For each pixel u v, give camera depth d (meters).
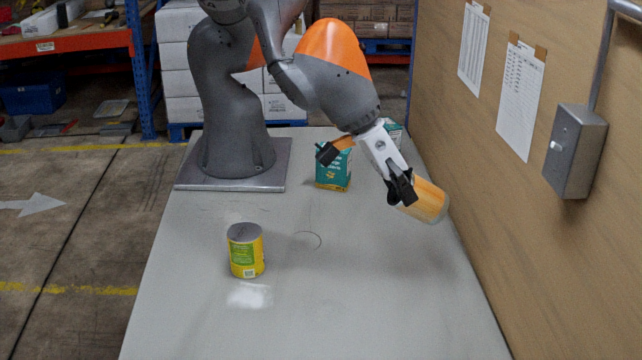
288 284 1.057
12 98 3.888
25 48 3.094
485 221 1.032
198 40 1.232
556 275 0.728
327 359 0.884
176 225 1.232
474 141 1.085
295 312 0.987
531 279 0.816
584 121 0.579
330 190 1.383
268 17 0.859
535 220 0.803
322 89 0.859
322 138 1.661
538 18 0.751
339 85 0.858
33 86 3.815
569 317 0.683
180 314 0.971
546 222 0.763
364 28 4.553
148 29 4.394
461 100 1.159
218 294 1.025
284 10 0.863
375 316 0.979
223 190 1.369
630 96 0.531
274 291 1.038
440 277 1.078
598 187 0.612
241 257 1.037
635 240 0.530
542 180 0.775
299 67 0.854
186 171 1.428
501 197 0.946
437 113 1.360
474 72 1.060
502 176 0.938
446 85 1.268
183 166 1.453
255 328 0.947
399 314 0.983
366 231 1.223
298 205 1.318
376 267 1.108
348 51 0.852
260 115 1.395
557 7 0.686
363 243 1.182
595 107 0.611
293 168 1.486
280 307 0.998
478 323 0.957
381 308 0.998
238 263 1.048
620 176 0.561
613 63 0.560
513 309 0.887
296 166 1.497
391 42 4.608
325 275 1.084
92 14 3.586
